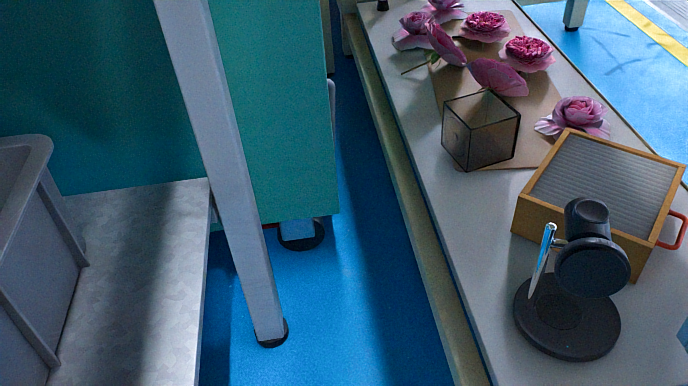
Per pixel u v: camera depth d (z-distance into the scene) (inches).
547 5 58.79
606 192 25.53
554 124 32.56
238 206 22.33
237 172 21.16
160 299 18.12
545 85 36.55
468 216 27.89
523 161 30.77
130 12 21.20
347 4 48.78
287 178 27.83
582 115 30.98
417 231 28.45
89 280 18.93
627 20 55.04
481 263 25.53
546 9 58.07
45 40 21.46
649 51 50.15
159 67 22.88
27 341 15.12
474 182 29.82
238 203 22.22
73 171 25.72
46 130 24.09
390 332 29.43
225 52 22.85
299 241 33.57
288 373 27.97
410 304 30.72
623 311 23.11
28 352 15.11
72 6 20.75
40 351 15.56
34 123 23.78
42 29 21.16
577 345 21.44
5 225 14.34
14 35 21.17
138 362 16.39
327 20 46.33
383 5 46.80
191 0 16.56
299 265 33.37
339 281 32.26
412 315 30.16
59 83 22.72
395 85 37.88
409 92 37.09
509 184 29.52
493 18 41.06
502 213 27.91
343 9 49.03
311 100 24.97
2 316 14.07
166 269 19.10
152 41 22.09
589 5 58.16
